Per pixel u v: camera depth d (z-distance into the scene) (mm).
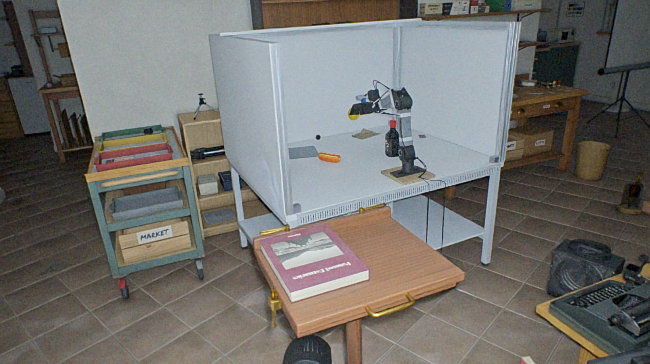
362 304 913
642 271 1867
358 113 2692
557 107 3916
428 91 3029
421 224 2888
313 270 985
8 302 2702
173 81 3214
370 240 1157
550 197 3713
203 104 3351
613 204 3534
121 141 2881
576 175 4098
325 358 1657
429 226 2857
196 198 3187
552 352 2112
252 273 2866
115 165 2432
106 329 2426
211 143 3450
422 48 2992
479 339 2216
